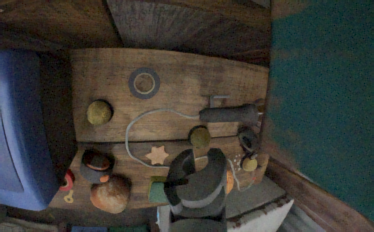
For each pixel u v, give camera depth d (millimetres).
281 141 54
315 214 499
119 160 321
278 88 56
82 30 223
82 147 288
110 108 285
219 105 363
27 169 111
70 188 279
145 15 183
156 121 326
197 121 356
